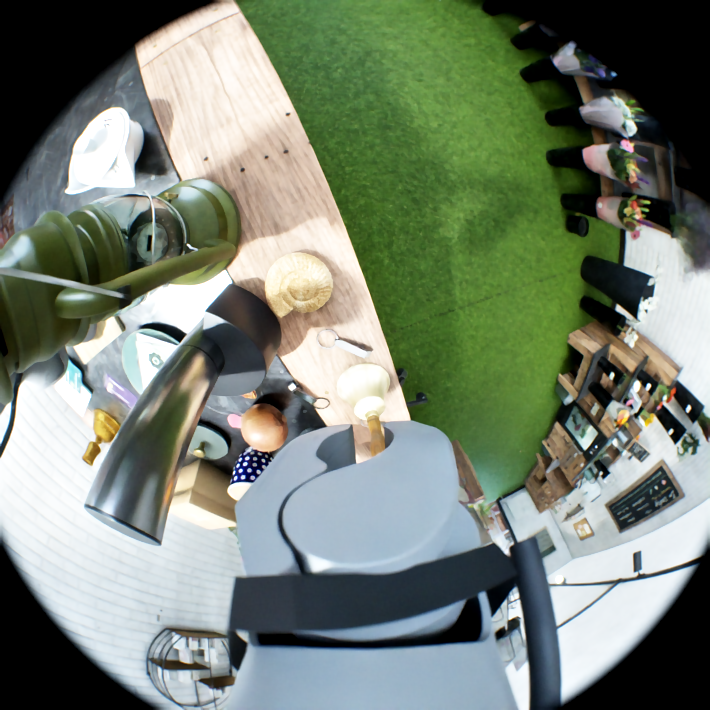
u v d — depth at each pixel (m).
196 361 0.171
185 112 0.098
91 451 0.254
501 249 1.103
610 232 0.981
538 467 3.441
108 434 0.306
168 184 0.148
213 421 0.362
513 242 1.077
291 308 0.248
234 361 0.219
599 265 0.997
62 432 0.486
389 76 0.487
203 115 0.109
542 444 2.970
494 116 0.602
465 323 1.385
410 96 0.566
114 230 0.063
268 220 0.205
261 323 0.235
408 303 1.262
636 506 1.149
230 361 0.218
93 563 0.331
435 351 1.495
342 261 0.246
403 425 0.125
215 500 0.394
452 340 1.455
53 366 0.125
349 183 0.845
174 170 0.141
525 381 1.855
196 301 0.240
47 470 0.330
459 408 1.884
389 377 0.355
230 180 0.169
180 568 0.799
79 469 0.520
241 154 0.153
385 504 0.053
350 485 0.064
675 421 0.692
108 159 0.070
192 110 0.100
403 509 0.050
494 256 1.126
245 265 0.229
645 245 0.745
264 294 0.254
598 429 1.611
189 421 0.141
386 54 0.388
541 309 1.392
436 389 1.691
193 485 0.366
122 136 0.063
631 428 1.338
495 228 1.022
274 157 0.164
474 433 2.197
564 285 1.281
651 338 1.009
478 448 2.428
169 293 0.225
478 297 1.281
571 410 2.071
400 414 0.414
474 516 0.792
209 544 1.121
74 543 0.297
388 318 1.304
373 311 0.289
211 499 0.386
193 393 0.153
